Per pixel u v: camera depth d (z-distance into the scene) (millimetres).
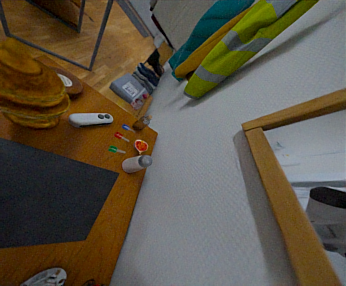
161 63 2469
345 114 131
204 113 358
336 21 217
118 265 256
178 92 680
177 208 232
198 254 164
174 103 617
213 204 188
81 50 1112
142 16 2348
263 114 215
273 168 141
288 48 264
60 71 250
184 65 456
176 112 525
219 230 162
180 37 948
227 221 162
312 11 277
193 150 296
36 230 173
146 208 298
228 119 271
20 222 164
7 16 762
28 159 187
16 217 163
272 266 115
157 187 315
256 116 223
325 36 216
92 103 307
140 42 2078
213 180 211
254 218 144
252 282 118
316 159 128
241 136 222
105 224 250
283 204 119
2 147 171
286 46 272
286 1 217
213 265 146
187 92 412
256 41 260
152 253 215
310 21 264
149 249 224
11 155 175
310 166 128
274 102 213
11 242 154
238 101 282
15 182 170
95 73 1158
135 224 293
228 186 187
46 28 927
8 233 154
